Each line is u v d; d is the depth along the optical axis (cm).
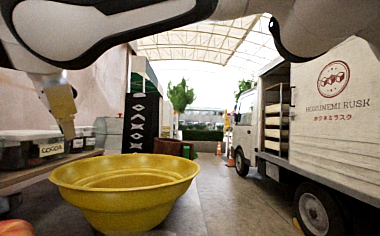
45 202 49.2
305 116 161.4
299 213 171.8
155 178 52.5
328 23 23.7
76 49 21.1
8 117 63.2
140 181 52.5
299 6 25.5
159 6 21.0
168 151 58.8
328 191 144.5
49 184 62.8
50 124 84.6
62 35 19.6
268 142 249.6
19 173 38.2
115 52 155.4
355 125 115.6
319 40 26.6
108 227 32.0
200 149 649.2
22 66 29.2
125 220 31.3
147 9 20.8
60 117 36.9
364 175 109.6
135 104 71.1
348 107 120.6
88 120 118.5
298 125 170.7
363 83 111.8
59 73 33.7
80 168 44.0
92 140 70.2
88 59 22.8
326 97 138.7
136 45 200.9
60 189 30.1
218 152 603.3
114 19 20.5
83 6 19.2
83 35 20.4
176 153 59.7
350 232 129.1
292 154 178.5
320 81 145.4
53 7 18.4
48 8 18.3
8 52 28.1
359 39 115.9
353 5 20.9
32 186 60.7
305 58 32.2
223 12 26.1
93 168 47.6
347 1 20.8
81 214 43.2
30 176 39.1
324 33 25.3
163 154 58.7
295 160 173.5
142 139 69.2
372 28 25.3
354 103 116.7
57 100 34.6
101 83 133.8
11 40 26.7
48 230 37.0
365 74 111.0
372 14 22.0
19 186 69.7
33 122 74.6
